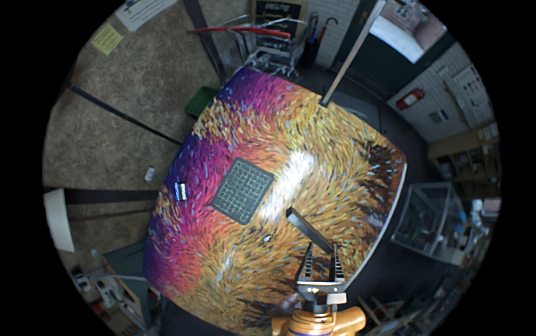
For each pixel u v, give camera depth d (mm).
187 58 752
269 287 590
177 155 666
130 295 382
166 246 610
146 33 260
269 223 631
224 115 687
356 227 624
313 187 648
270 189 647
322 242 286
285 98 697
